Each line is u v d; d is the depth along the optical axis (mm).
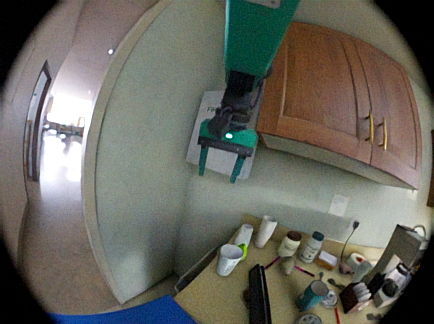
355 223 393
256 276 316
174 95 607
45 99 695
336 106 288
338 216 480
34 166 733
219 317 176
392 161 159
